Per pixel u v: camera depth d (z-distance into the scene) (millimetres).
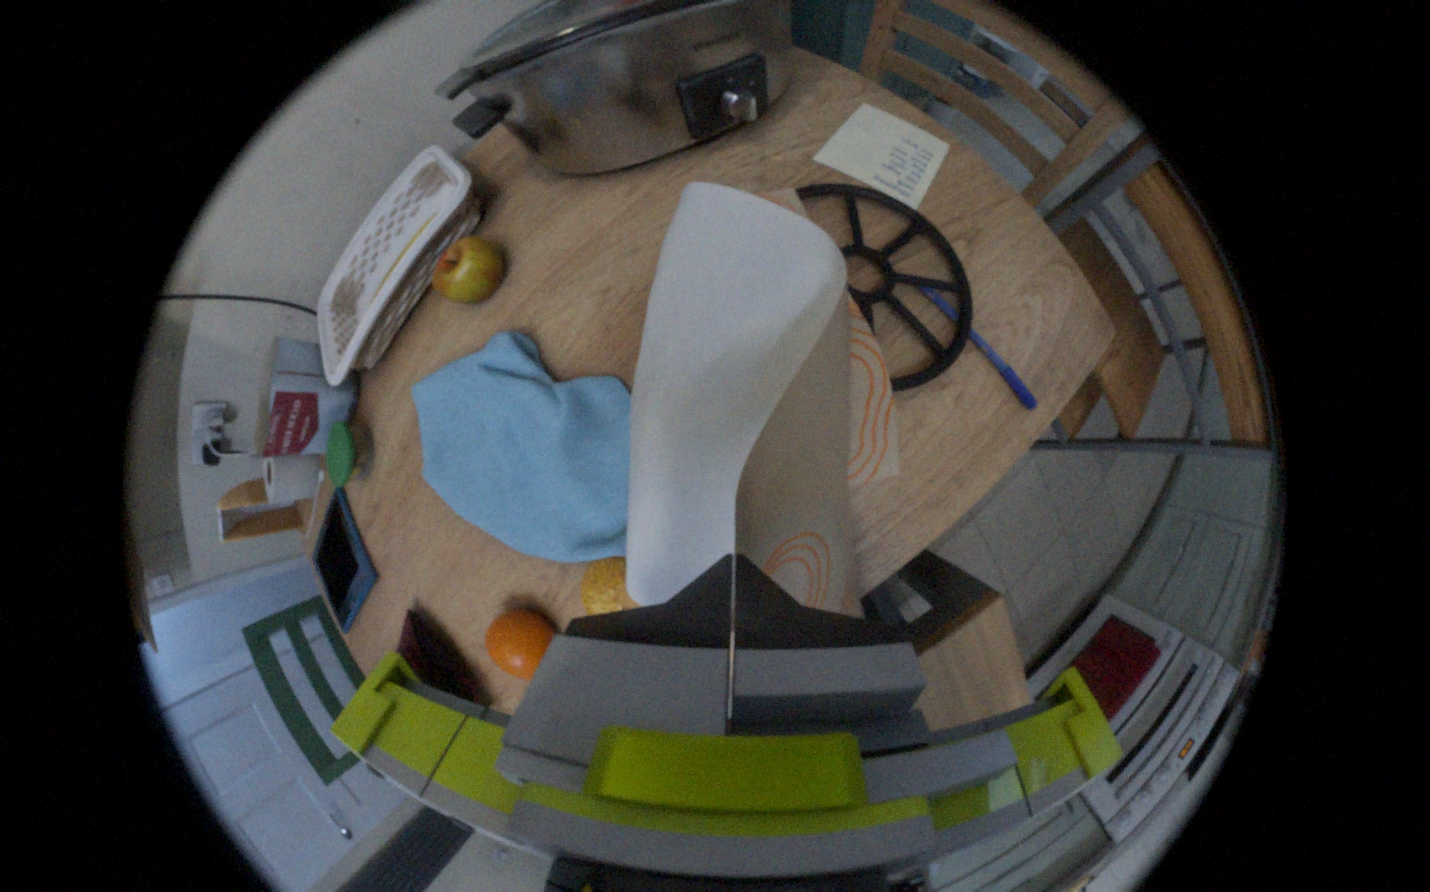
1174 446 235
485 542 305
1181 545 435
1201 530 350
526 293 269
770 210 150
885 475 231
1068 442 593
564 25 56
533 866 1086
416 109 137
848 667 60
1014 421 218
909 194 203
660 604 87
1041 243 180
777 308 177
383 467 324
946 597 260
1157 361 317
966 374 222
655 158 234
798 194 206
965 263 206
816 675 59
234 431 227
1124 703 374
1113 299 337
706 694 57
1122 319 339
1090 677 553
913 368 229
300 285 216
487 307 277
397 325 284
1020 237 186
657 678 60
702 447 201
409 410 307
